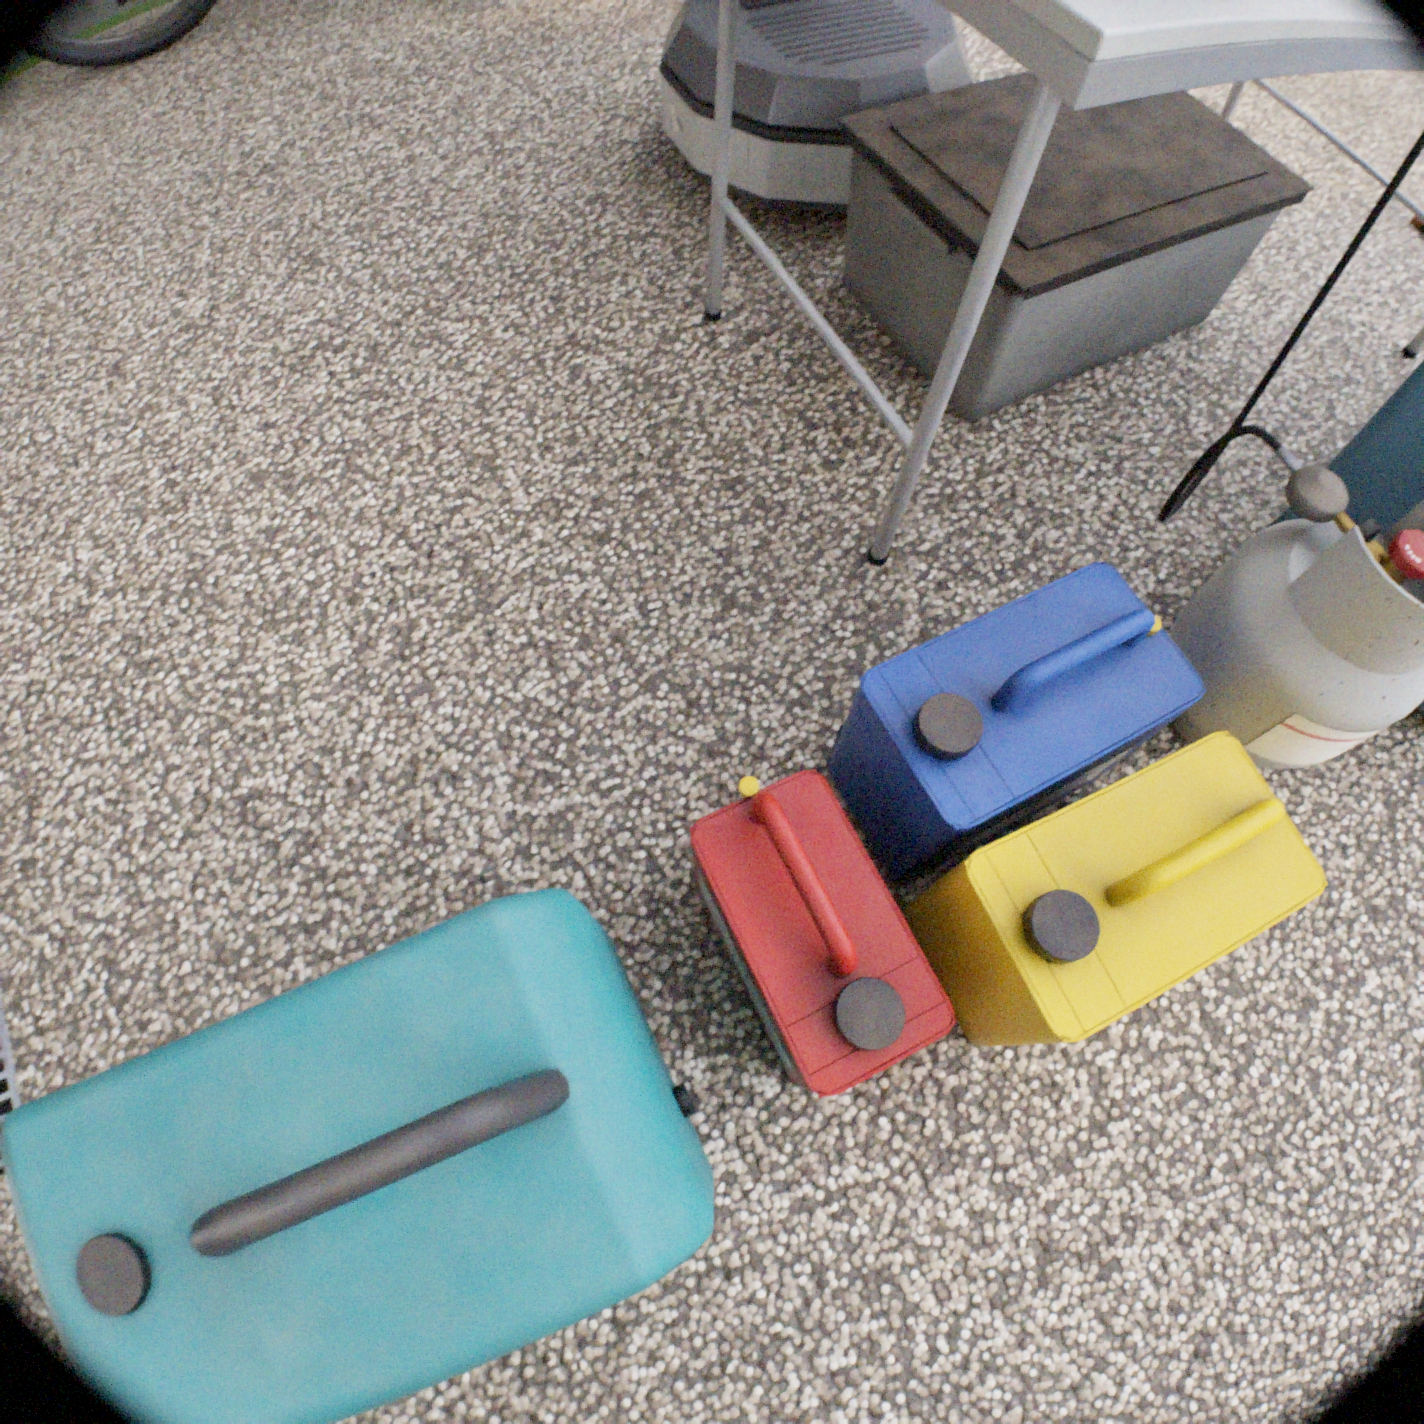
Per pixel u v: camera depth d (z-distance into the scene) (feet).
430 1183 1.644
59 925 2.924
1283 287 4.489
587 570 3.605
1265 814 2.125
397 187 4.765
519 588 3.563
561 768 3.220
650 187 4.739
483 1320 1.535
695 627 3.489
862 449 3.899
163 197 4.808
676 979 2.894
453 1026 1.780
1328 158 5.144
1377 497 3.127
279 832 3.100
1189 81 1.663
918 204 3.390
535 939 1.904
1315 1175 2.591
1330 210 4.861
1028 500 3.783
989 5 1.684
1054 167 3.433
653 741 3.270
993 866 2.251
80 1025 2.773
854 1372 2.377
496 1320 1.536
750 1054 2.792
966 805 2.324
